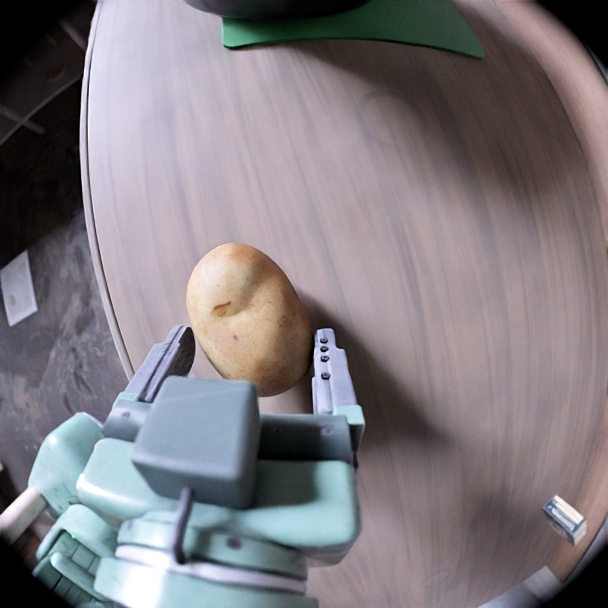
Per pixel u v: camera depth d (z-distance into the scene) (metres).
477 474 0.250
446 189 0.215
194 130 0.199
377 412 0.232
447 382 0.233
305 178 0.209
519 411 0.244
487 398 0.239
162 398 0.076
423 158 0.211
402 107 0.205
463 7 0.187
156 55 0.184
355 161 0.209
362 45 0.195
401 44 0.196
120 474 0.068
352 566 0.258
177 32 0.181
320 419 0.100
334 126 0.205
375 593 0.272
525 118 0.210
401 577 0.269
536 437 0.252
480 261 0.223
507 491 0.260
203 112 0.197
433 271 0.222
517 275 0.227
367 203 0.213
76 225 1.018
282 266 0.215
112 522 0.063
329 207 0.212
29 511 0.242
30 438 1.114
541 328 0.235
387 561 0.261
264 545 0.056
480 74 0.202
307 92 0.200
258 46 0.191
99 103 0.186
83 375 1.095
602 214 0.221
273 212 0.211
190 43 0.185
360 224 0.215
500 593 0.320
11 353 1.053
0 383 1.064
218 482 0.057
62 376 1.088
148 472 0.057
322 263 0.217
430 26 0.189
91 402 1.111
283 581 0.051
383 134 0.207
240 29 0.183
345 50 0.195
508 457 0.251
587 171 0.220
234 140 0.202
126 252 0.207
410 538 0.257
